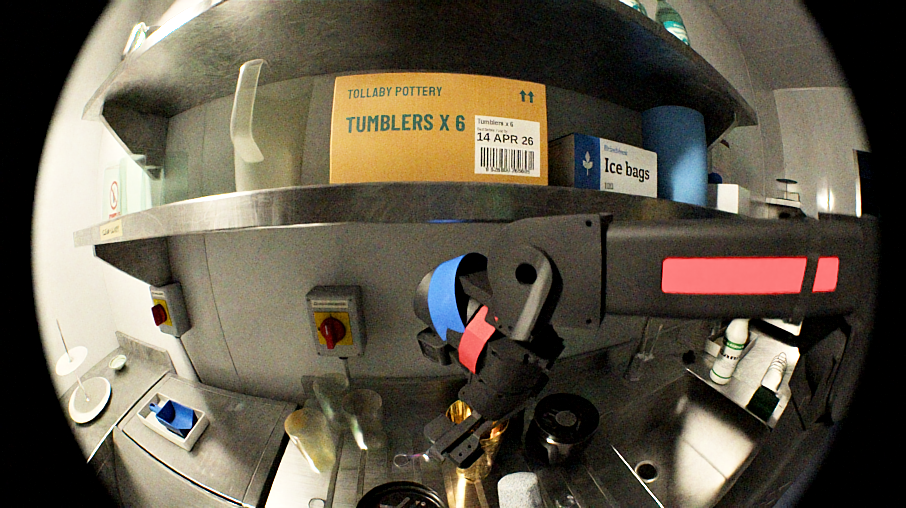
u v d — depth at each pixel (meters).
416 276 0.505
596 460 0.333
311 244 0.458
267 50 0.262
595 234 0.117
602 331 0.618
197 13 0.108
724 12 0.452
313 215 0.194
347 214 0.199
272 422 0.389
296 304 0.472
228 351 0.455
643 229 0.105
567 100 0.489
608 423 0.463
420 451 0.392
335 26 0.255
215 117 0.361
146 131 0.247
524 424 0.458
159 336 0.401
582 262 0.123
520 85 0.252
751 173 0.693
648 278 0.104
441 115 0.247
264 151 0.406
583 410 0.415
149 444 0.143
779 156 0.805
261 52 0.260
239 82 0.325
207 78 0.259
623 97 0.457
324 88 0.405
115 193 0.284
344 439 0.397
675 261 0.095
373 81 0.231
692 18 0.496
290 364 0.492
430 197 0.208
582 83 0.436
